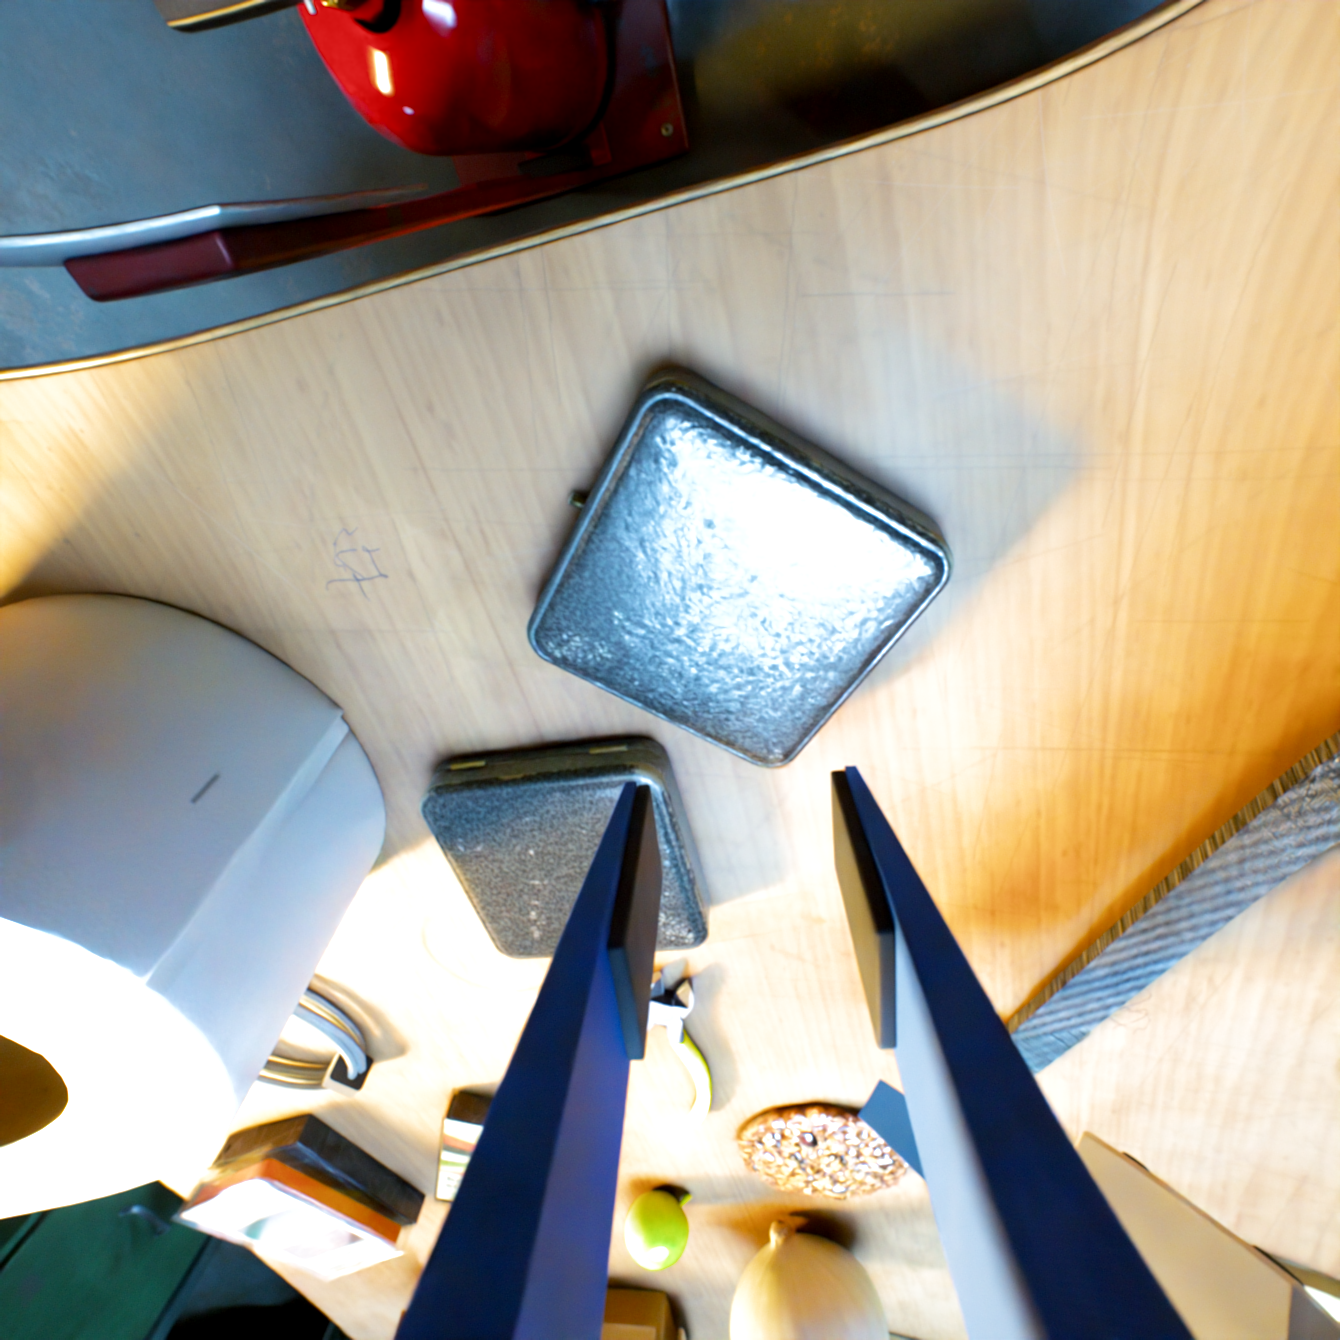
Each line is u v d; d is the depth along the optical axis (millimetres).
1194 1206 192
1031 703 237
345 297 190
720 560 198
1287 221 165
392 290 188
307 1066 414
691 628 211
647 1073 386
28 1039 194
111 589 248
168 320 989
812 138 813
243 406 208
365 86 494
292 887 233
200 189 904
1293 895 272
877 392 190
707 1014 351
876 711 245
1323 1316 179
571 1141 59
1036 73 156
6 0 856
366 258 923
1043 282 173
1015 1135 52
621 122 804
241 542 233
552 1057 62
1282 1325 178
